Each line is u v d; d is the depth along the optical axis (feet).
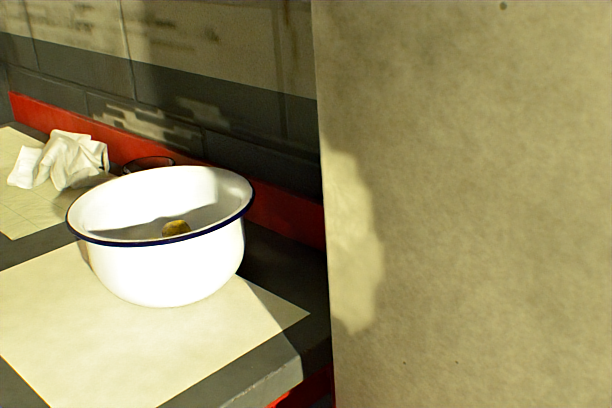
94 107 4.548
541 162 1.402
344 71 1.720
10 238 3.554
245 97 3.309
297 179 3.230
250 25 3.101
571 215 1.393
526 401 1.650
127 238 3.156
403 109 1.622
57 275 3.165
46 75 4.942
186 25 3.464
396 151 1.683
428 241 1.707
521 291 1.550
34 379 2.473
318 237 3.177
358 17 1.627
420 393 1.927
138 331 2.705
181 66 3.624
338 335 2.119
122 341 2.650
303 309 2.768
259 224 3.497
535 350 1.578
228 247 2.747
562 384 1.554
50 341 2.684
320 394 3.218
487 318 1.651
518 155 1.436
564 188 1.384
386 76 1.626
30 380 2.469
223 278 2.783
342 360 2.148
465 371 1.767
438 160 1.597
